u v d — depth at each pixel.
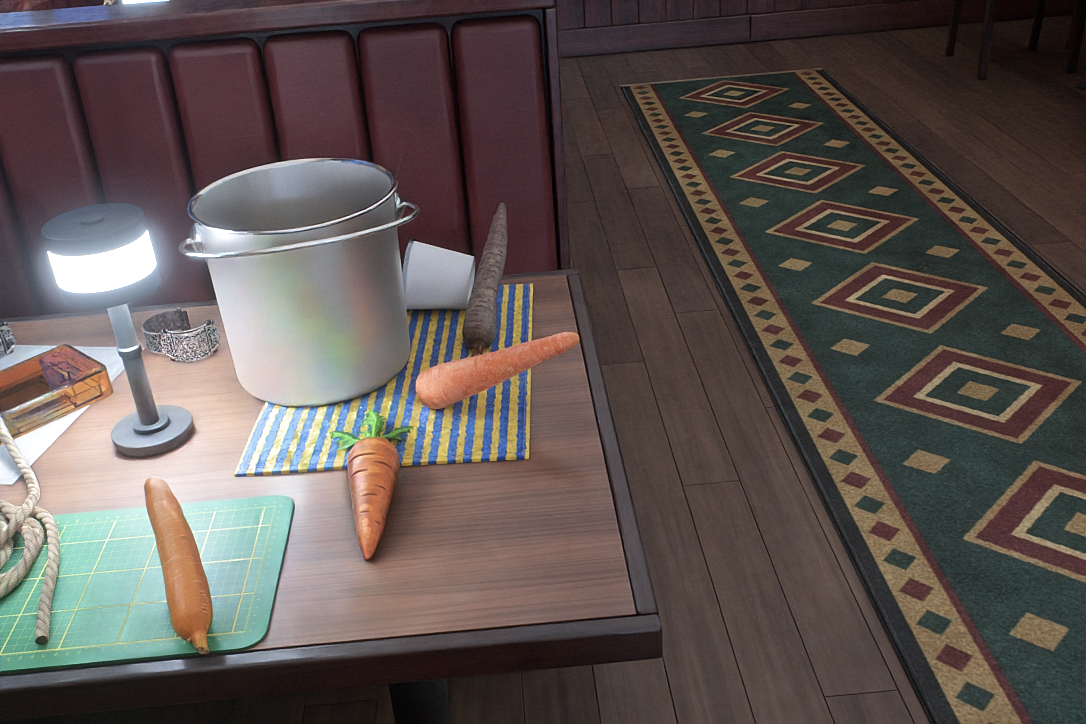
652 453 2.453
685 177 3.965
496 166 1.939
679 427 2.538
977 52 5.185
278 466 1.157
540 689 1.860
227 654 0.921
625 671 1.883
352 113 1.888
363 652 0.912
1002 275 3.099
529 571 0.988
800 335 2.873
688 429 2.528
